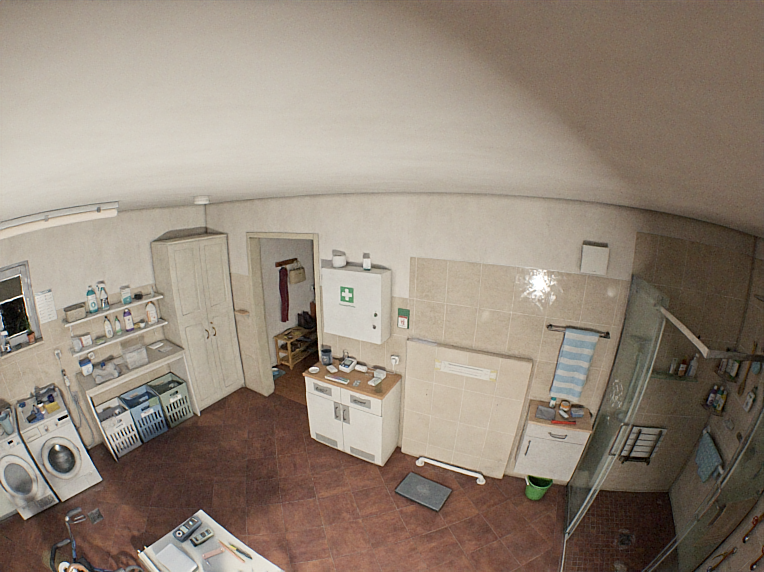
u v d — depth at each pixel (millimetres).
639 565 1116
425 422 2658
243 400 3612
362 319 2554
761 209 359
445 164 811
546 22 129
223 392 3567
